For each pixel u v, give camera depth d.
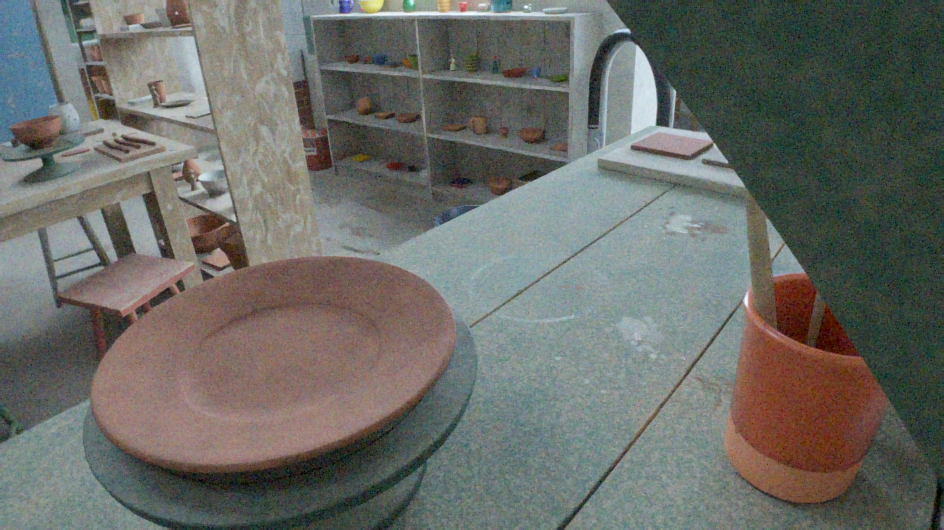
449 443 0.417
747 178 0.051
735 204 0.801
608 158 0.952
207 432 0.286
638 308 0.569
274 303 0.409
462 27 2.977
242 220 1.989
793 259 0.647
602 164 0.956
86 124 2.203
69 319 2.319
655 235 0.719
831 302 0.050
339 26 3.559
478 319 0.566
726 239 0.701
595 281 0.622
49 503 0.366
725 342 0.511
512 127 3.029
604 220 0.767
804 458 0.329
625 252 0.680
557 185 0.896
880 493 0.350
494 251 0.697
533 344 0.523
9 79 2.965
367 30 3.451
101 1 2.230
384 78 3.522
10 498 0.369
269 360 0.351
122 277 1.668
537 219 0.779
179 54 5.579
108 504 0.368
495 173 3.237
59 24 3.560
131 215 3.410
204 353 0.360
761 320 0.326
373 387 0.316
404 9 3.029
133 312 1.594
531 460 0.399
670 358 0.495
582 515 0.355
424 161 3.583
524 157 3.057
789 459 0.335
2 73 2.927
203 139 5.058
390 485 0.281
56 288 2.386
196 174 2.410
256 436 0.282
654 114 2.759
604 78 2.420
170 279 1.655
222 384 0.331
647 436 0.414
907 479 0.357
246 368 0.345
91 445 0.297
